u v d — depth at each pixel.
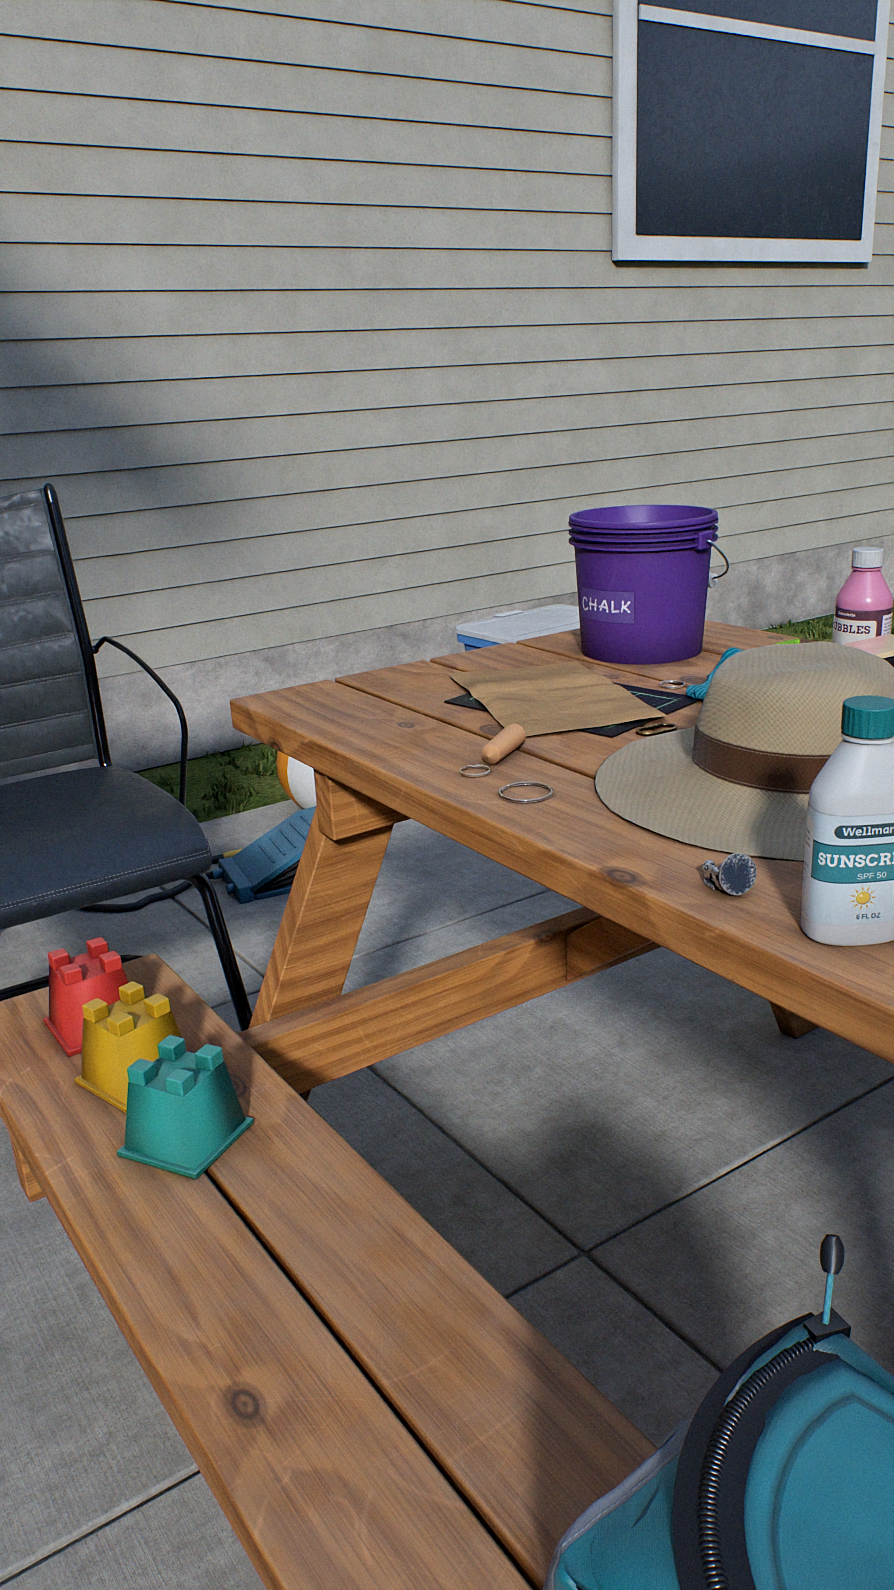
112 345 3.199
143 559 3.403
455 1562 0.706
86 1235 0.991
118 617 3.404
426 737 1.254
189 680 3.581
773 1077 1.916
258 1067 1.219
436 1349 0.859
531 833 0.986
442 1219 1.633
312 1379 0.839
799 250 4.495
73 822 1.738
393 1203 1.011
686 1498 0.477
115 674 3.441
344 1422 0.803
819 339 4.728
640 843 0.955
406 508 3.851
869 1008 0.715
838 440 4.956
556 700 1.348
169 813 1.790
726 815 0.979
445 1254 0.951
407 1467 0.768
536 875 0.978
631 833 0.976
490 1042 2.053
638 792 1.055
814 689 0.961
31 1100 1.181
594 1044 2.032
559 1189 1.681
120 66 3.027
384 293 3.611
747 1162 1.730
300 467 3.604
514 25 3.618
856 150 4.517
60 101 2.972
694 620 1.507
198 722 3.635
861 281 4.775
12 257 3.003
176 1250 0.969
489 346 3.869
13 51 2.885
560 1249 1.568
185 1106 1.047
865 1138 1.758
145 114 3.092
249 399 3.454
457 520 3.980
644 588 1.466
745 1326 1.430
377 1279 0.928
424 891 2.654
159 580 3.443
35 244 3.027
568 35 3.731
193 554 3.484
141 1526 1.217
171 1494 1.250
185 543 3.457
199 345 3.332
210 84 3.162
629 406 4.269
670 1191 1.667
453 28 3.507
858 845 0.750
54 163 3.000
